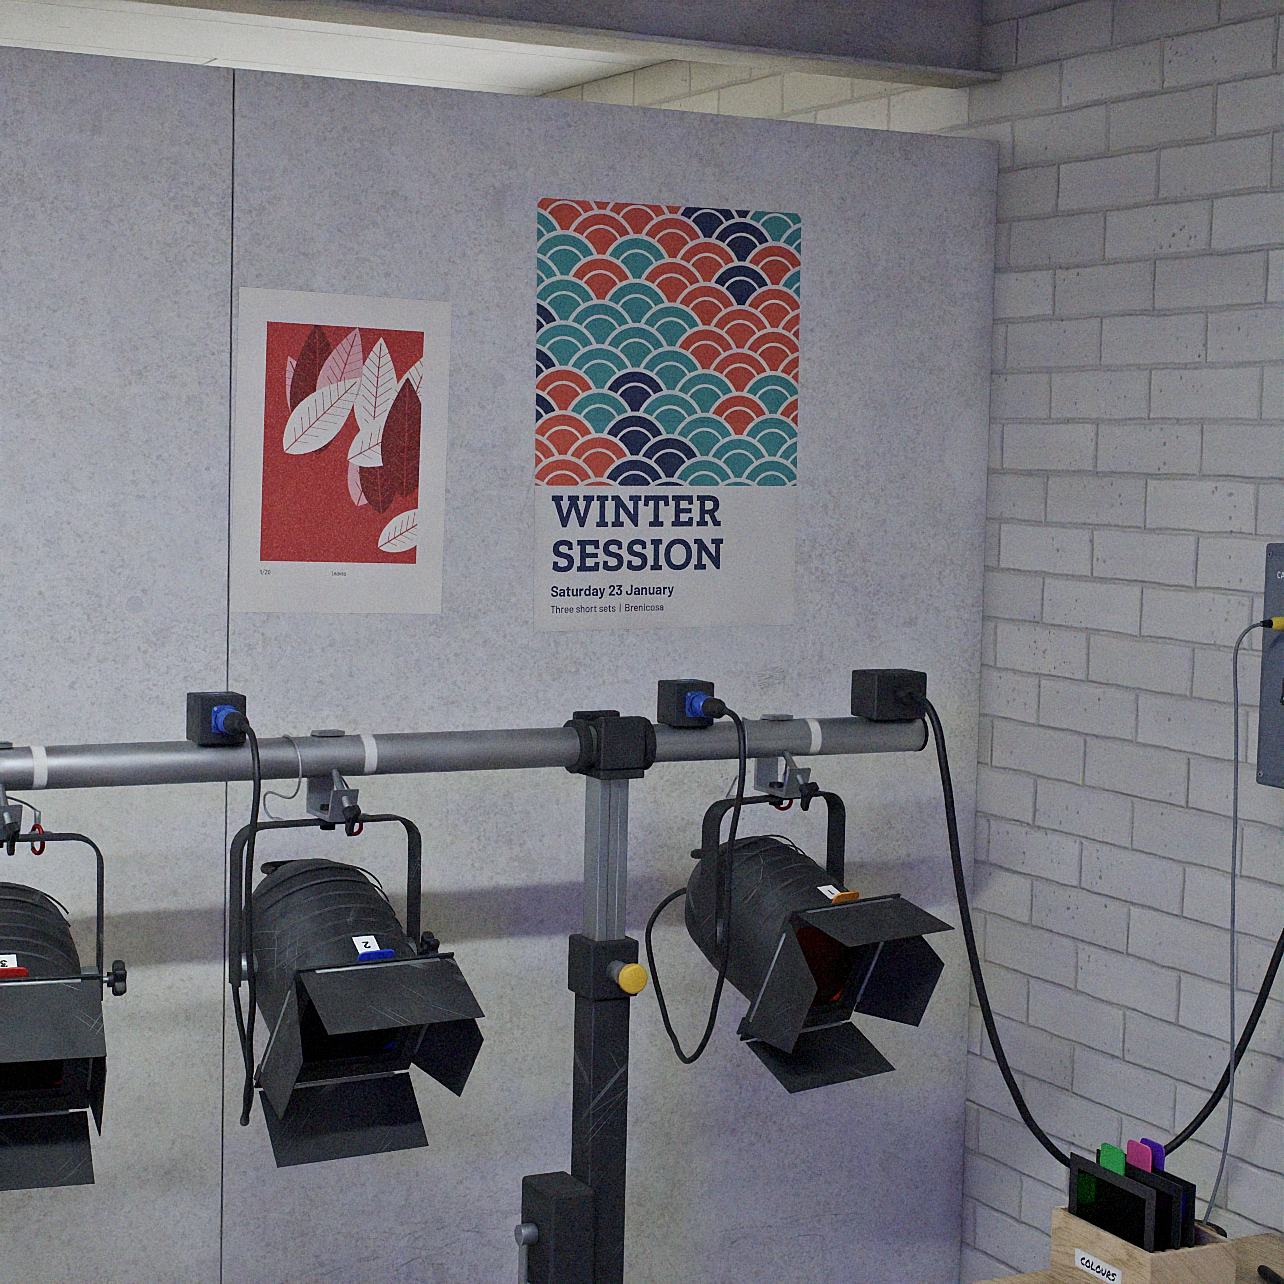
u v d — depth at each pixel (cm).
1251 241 319.6
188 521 315.0
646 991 351.9
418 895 287.6
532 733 292.0
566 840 344.0
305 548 322.6
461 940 337.7
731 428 350.8
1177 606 333.8
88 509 308.9
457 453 331.6
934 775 372.1
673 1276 357.8
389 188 324.0
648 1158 354.3
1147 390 338.7
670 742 299.7
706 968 356.2
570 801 343.8
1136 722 341.8
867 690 313.8
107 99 305.9
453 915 336.8
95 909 313.5
